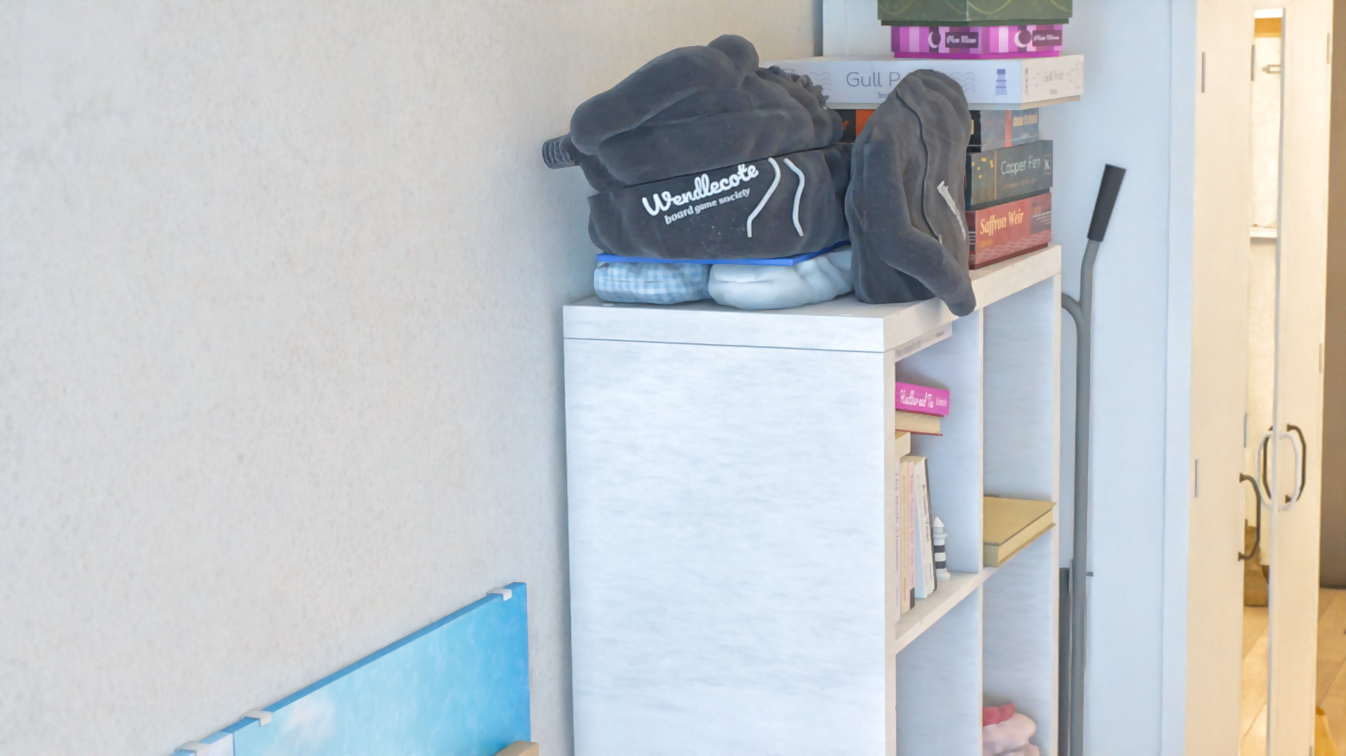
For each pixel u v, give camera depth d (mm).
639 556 2735
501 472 2638
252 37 2150
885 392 2588
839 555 2633
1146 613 3418
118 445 1995
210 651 2133
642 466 2715
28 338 1881
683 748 2749
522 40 2637
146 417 2029
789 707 2686
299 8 2219
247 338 2165
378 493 2393
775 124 2593
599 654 2775
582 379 2730
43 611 1914
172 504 2070
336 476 2318
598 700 2785
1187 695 3414
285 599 2244
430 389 2482
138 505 2024
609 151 2592
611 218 2647
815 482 2632
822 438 2620
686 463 2692
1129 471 3396
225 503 2144
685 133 2556
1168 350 3339
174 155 2049
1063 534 3450
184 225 2067
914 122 2734
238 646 2174
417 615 2479
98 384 1966
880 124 2694
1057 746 3471
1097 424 3405
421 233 2449
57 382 1917
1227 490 3644
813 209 2653
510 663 2636
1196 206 3310
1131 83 3311
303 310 2249
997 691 3362
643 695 2760
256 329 2178
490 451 2612
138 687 2036
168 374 2055
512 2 2611
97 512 1973
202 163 2087
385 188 2378
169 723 2081
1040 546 3304
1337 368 7059
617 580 2751
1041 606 3316
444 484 2519
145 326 2022
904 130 2712
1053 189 3379
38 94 1878
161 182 2033
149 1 2006
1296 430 4139
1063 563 3457
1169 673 3409
